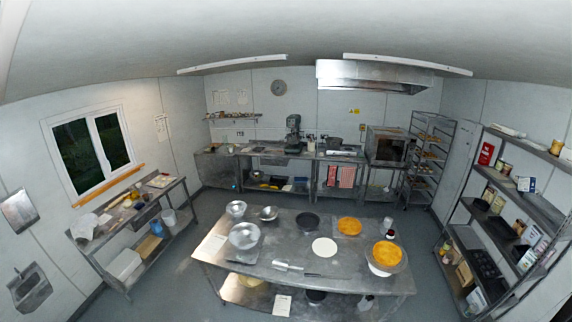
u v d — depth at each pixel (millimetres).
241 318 1521
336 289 991
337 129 3245
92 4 273
